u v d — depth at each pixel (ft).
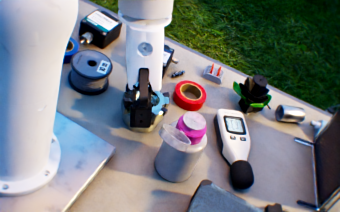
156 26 1.990
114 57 2.738
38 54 1.421
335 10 9.054
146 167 2.250
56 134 2.167
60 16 1.340
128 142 2.325
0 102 1.554
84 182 2.032
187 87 2.688
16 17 1.269
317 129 2.753
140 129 2.373
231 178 2.304
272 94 2.926
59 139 2.152
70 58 2.574
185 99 2.571
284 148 2.618
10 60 1.407
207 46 7.135
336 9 9.013
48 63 1.491
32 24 1.302
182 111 2.589
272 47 7.615
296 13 8.664
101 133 2.316
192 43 7.077
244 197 2.296
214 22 7.612
